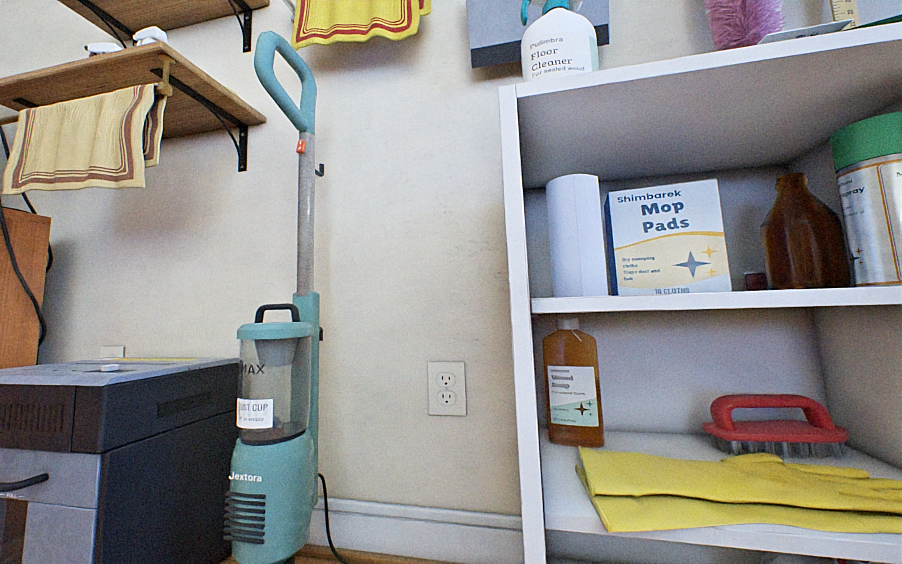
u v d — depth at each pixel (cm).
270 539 45.2
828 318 46.5
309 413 56.5
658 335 53.0
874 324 40.3
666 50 61.3
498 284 63.0
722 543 28.6
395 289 67.2
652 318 53.4
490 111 67.0
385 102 72.2
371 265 68.8
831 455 41.7
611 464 38.3
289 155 75.8
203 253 77.8
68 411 46.3
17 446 47.6
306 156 61.7
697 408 50.8
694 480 34.2
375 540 61.1
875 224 32.5
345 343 68.1
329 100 75.2
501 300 62.6
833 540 27.1
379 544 60.9
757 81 32.6
